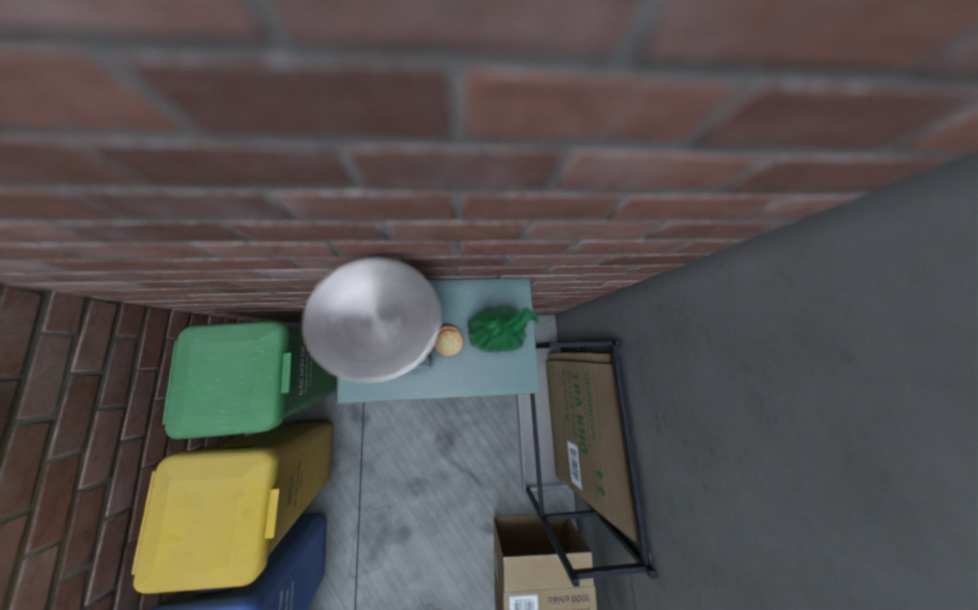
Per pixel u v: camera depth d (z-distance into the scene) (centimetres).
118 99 19.9
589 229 44.8
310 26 15.8
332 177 29.3
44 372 67.5
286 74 18.5
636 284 84.5
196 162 26.2
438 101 20.9
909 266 33.7
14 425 62.8
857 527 38.8
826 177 32.5
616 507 93.8
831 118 23.9
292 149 25.2
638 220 42.5
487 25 16.1
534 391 67.2
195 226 38.7
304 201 33.3
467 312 70.2
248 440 100.7
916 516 33.7
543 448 135.6
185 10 14.9
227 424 83.2
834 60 18.8
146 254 48.0
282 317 129.0
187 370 85.0
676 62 18.7
